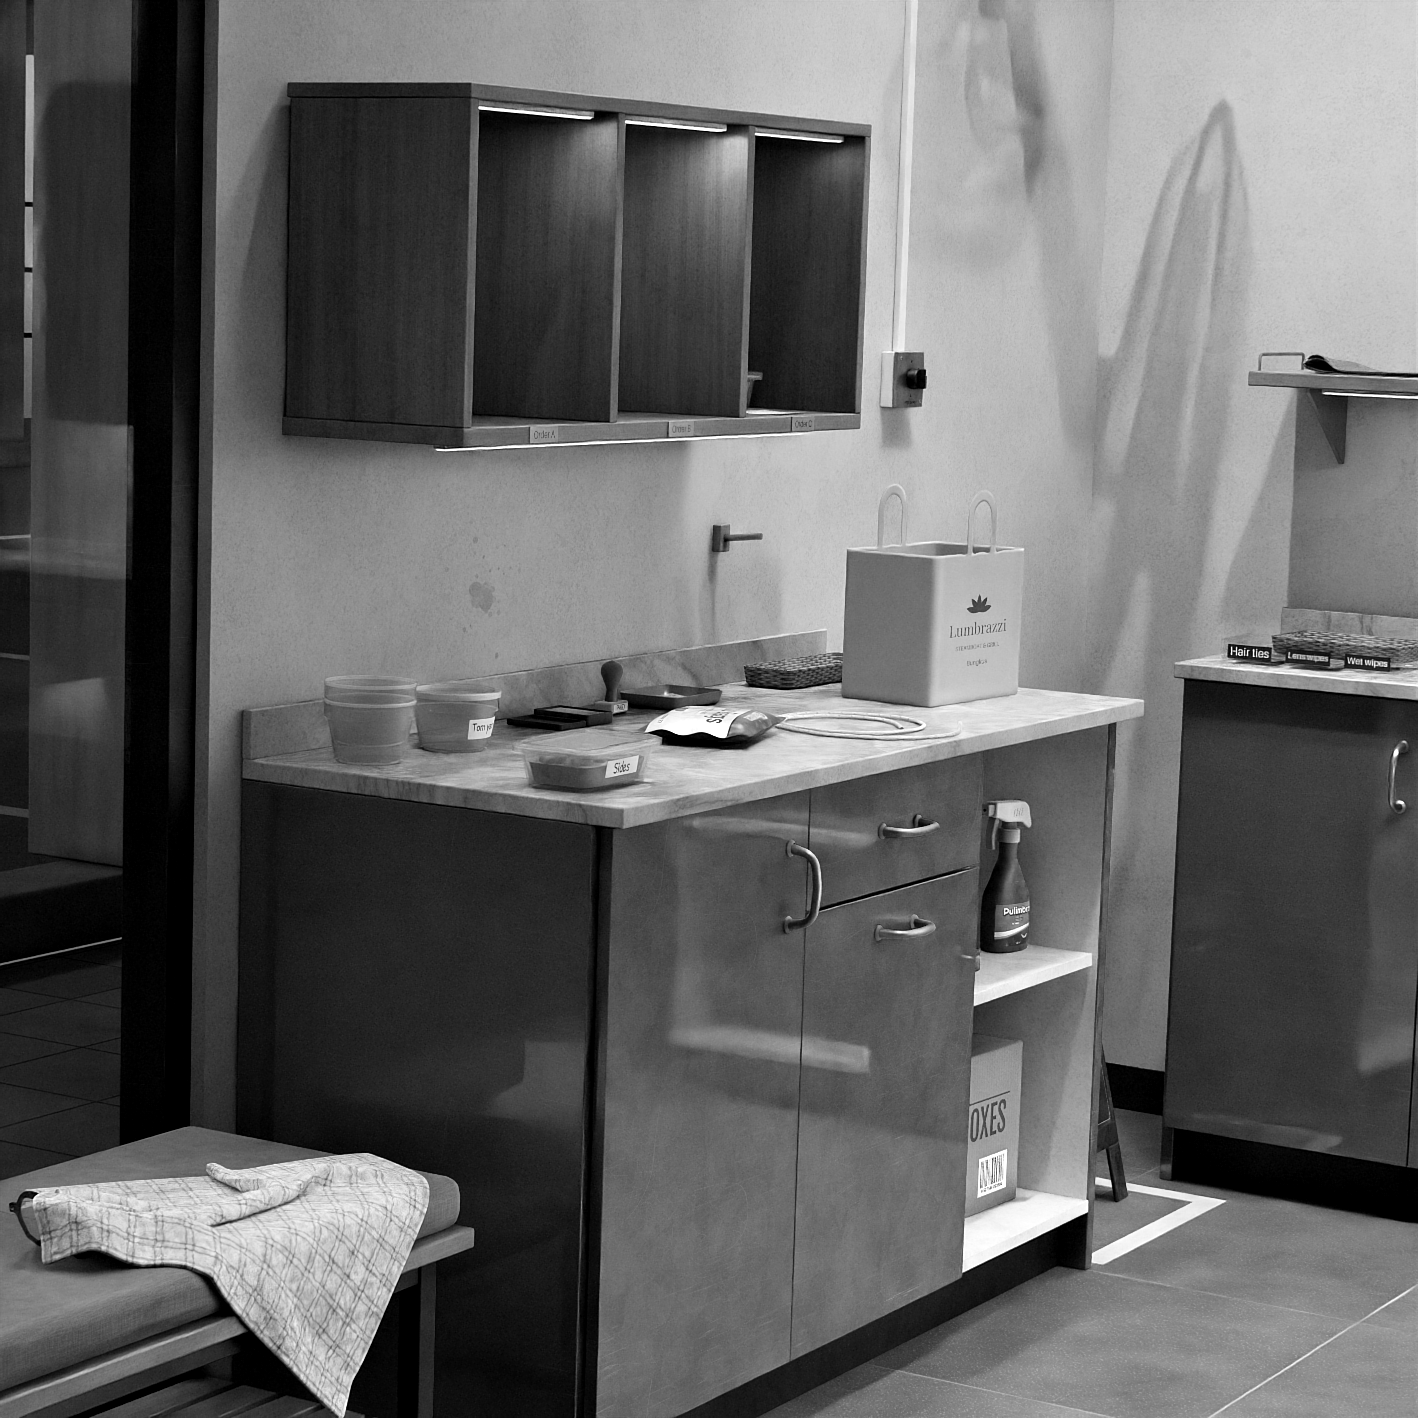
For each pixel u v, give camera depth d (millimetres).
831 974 4447
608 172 4330
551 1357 4075
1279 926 5613
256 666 4253
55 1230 3565
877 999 4558
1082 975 5197
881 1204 4621
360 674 4431
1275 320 5983
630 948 4035
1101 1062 5645
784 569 5307
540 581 4754
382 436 4164
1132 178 6098
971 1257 4909
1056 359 6024
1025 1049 5259
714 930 4191
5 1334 3352
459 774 4166
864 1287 4603
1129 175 6100
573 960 4008
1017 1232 5038
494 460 4636
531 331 4412
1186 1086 5725
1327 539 5970
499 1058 4075
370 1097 4181
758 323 4956
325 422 4207
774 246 4931
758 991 4294
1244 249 6001
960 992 4759
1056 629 6124
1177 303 6075
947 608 4962
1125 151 6100
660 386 4685
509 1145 4079
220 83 4095
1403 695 5445
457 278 4086
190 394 4133
